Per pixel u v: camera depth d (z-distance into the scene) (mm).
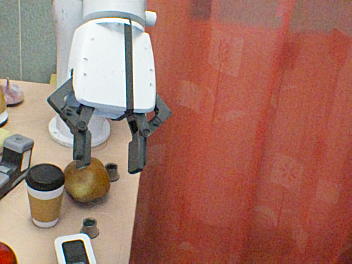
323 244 1957
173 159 1935
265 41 1632
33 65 1953
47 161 1447
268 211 2063
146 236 2080
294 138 1906
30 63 1950
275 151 1949
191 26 1720
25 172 1390
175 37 1736
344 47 1668
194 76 1783
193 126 1849
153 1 1650
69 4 1336
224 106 1732
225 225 1930
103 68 855
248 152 1808
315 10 1870
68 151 1479
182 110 1848
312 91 1807
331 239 1949
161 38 1722
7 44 1920
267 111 1776
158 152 1918
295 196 1978
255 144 1806
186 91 1815
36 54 1934
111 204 1363
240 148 1792
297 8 1869
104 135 1517
